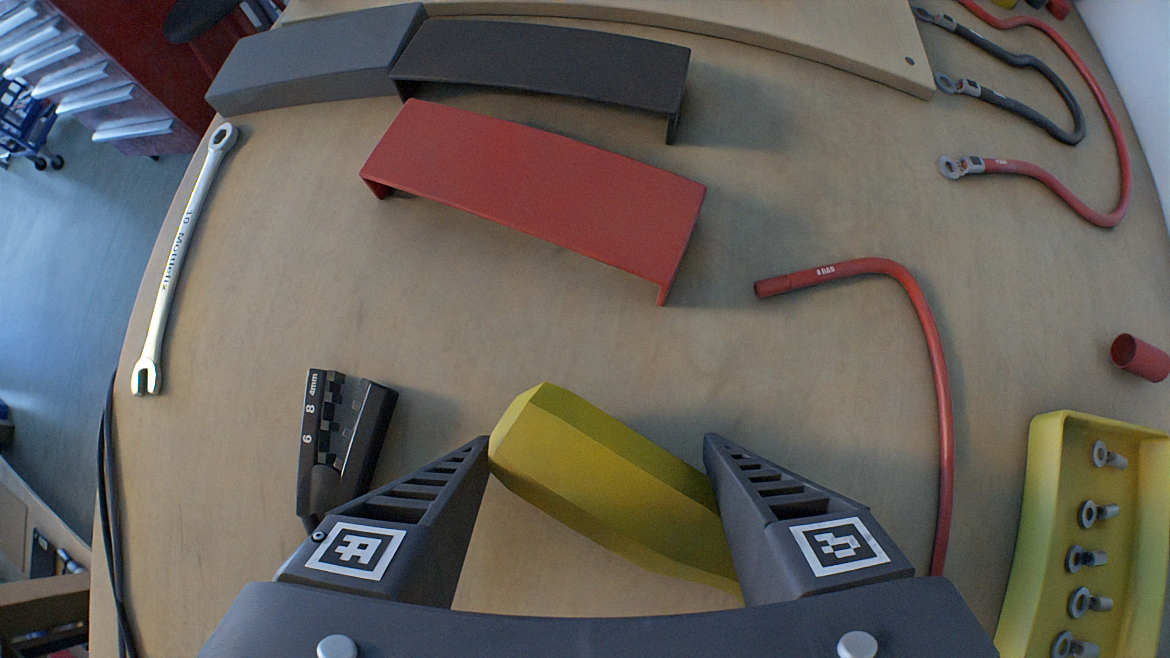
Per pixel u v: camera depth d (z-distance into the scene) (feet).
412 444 0.548
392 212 0.626
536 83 0.577
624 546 0.426
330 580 0.236
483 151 0.555
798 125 0.622
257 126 0.703
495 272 0.593
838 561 0.240
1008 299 0.535
